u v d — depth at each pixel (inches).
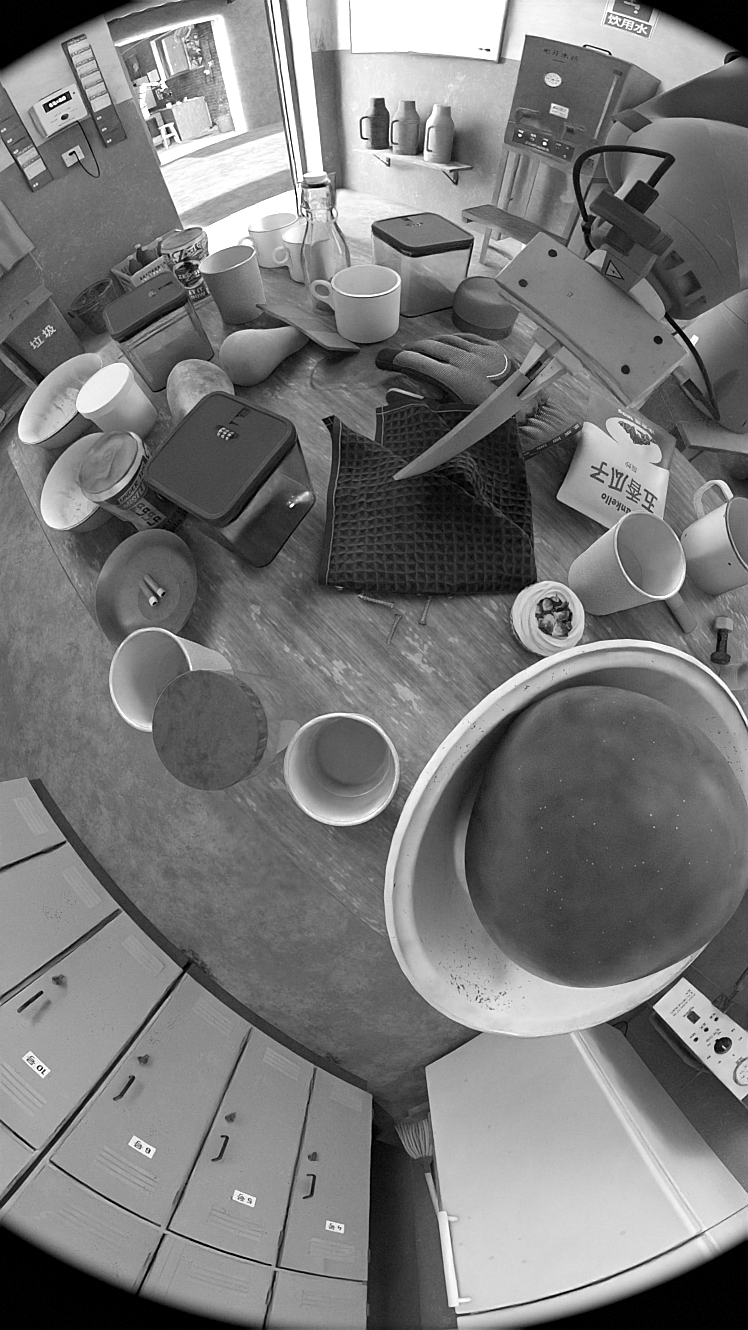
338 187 56.28
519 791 7.90
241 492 9.97
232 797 13.43
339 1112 26.79
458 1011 8.64
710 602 14.34
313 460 14.88
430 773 9.29
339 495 14.28
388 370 14.10
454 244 11.70
